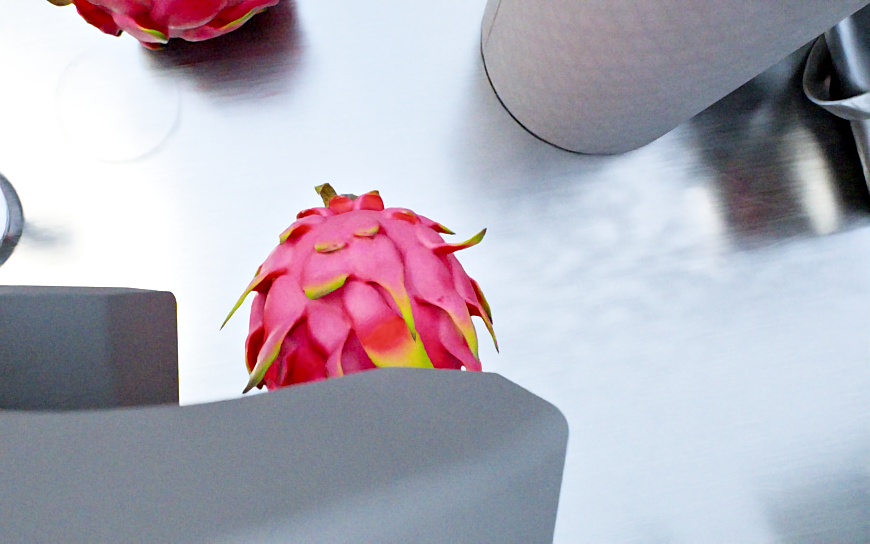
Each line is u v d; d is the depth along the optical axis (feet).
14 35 0.885
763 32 0.507
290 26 0.907
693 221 0.917
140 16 0.728
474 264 0.896
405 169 0.901
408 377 0.256
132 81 0.889
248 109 0.895
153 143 0.885
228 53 0.899
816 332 0.915
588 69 0.660
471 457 0.185
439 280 0.623
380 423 0.192
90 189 0.876
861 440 0.907
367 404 0.207
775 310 0.914
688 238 0.915
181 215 0.880
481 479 0.180
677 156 0.923
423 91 0.910
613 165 0.917
